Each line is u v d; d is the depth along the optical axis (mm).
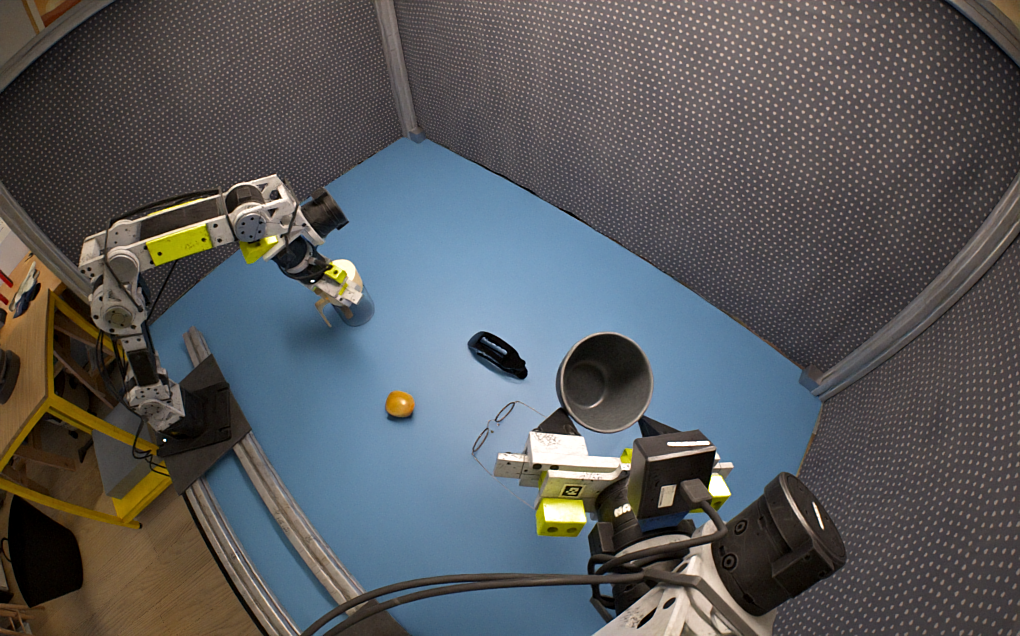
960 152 207
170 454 580
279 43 734
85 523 1118
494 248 892
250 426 629
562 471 234
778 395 620
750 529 127
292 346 776
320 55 835
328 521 565
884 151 316
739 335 708
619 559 147
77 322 1044
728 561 125
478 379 709
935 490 176
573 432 276
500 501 578
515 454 263
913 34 190
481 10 691
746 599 110
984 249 202
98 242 350
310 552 505
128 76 509
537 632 443
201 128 711
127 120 557
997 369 146
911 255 345
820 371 598
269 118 835
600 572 154
